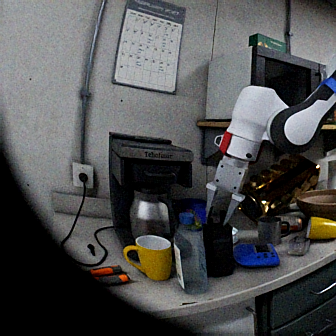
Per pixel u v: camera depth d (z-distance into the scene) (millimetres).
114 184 619
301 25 1750
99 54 861
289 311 482
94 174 728
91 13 859
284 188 974
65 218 529
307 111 537
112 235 559
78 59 792
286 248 690
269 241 710
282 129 512
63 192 607
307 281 561
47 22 712
